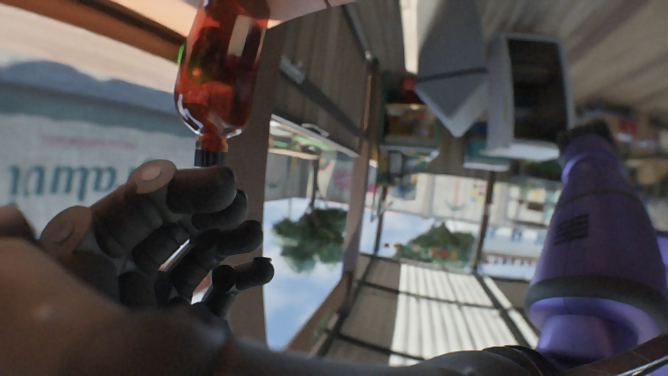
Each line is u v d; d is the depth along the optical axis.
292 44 0.583
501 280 2.837
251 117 0.390
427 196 7.364
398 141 1.738
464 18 0.635
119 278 0.051
